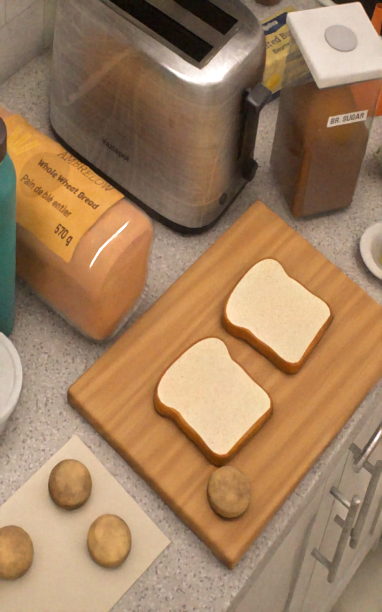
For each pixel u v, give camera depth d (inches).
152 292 53.21
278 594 62.65
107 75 52.80
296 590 65.17
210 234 55.79
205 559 45.70
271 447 48.31
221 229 56.07
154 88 51.36
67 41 53.61
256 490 47.00
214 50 51.57
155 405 48.59
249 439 48.31
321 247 56.30
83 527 45.73
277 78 61.01
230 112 51.82
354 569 82.65
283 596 64.28
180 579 45.05
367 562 89.06
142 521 46.25
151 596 44.47
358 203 58.41
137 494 46.98
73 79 54.45
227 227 56.20
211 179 53.39
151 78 51.22
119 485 47.05
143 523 46.20
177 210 54.48
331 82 51.27
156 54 50.93
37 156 50.64
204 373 49.38
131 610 44.02
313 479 48.56
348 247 56.55
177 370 49.27
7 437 47.68
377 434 55.73
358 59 52.09
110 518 45.24
